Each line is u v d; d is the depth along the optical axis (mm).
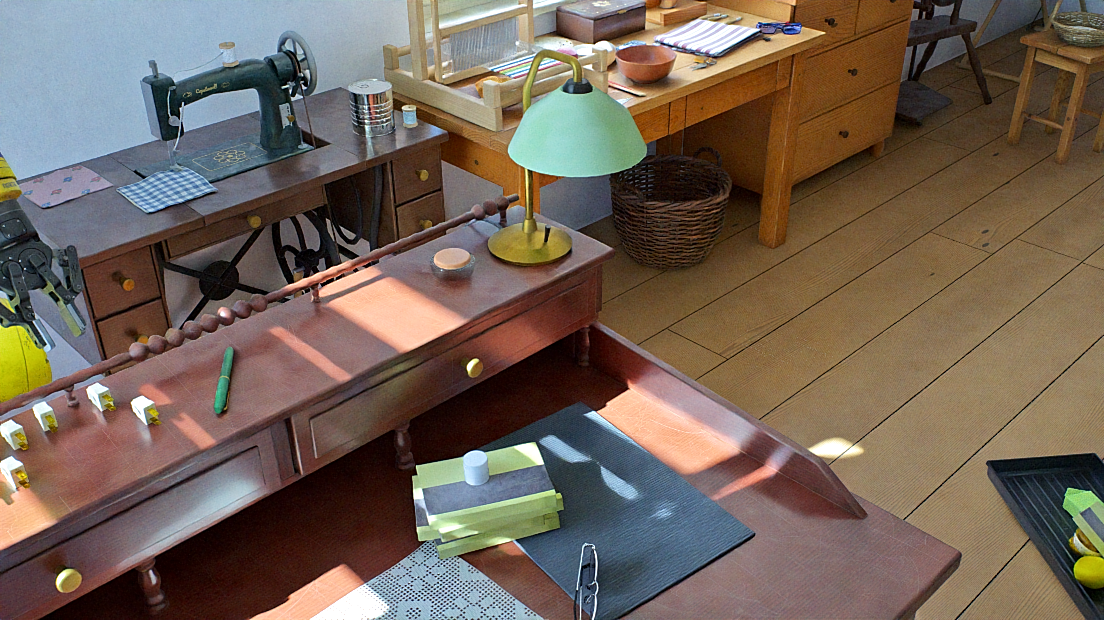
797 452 1441
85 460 1185
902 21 4016
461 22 2759
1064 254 3605
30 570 1106
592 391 1653
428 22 3084
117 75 2429
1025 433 2774
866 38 3870
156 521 1197
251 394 1290
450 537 1322
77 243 2094
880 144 4294
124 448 1203
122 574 1328
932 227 3785
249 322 1432
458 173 3287
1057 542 2428
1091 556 2300
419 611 1271
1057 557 2388
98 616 1269
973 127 4591
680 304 3347
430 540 1373
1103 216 3848
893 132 4551
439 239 1634
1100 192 4020
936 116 4706
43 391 1238
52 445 1209
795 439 2761
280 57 2427
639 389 1638
